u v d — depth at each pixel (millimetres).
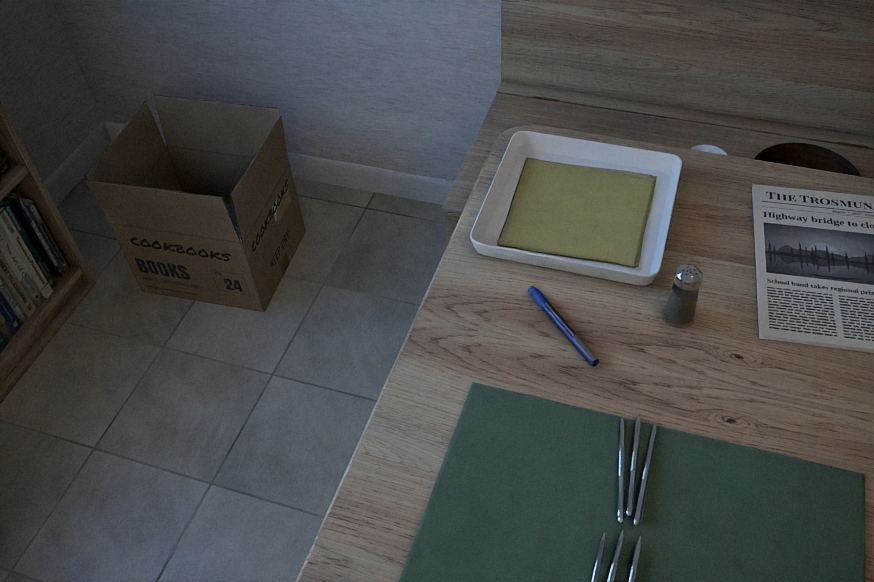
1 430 1913
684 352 1026
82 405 1949
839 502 878
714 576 834
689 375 1002
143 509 1758
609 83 1856
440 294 1111
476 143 1795
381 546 877
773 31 1648
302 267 2215
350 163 2364
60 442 1883
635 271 1117
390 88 2122
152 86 2393
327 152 2363
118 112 2523
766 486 895
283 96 2260
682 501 890
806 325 1035
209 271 2044
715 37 1696
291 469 1806
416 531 886
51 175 2403
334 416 1892
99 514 1755
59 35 2324
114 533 1724
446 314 1087
